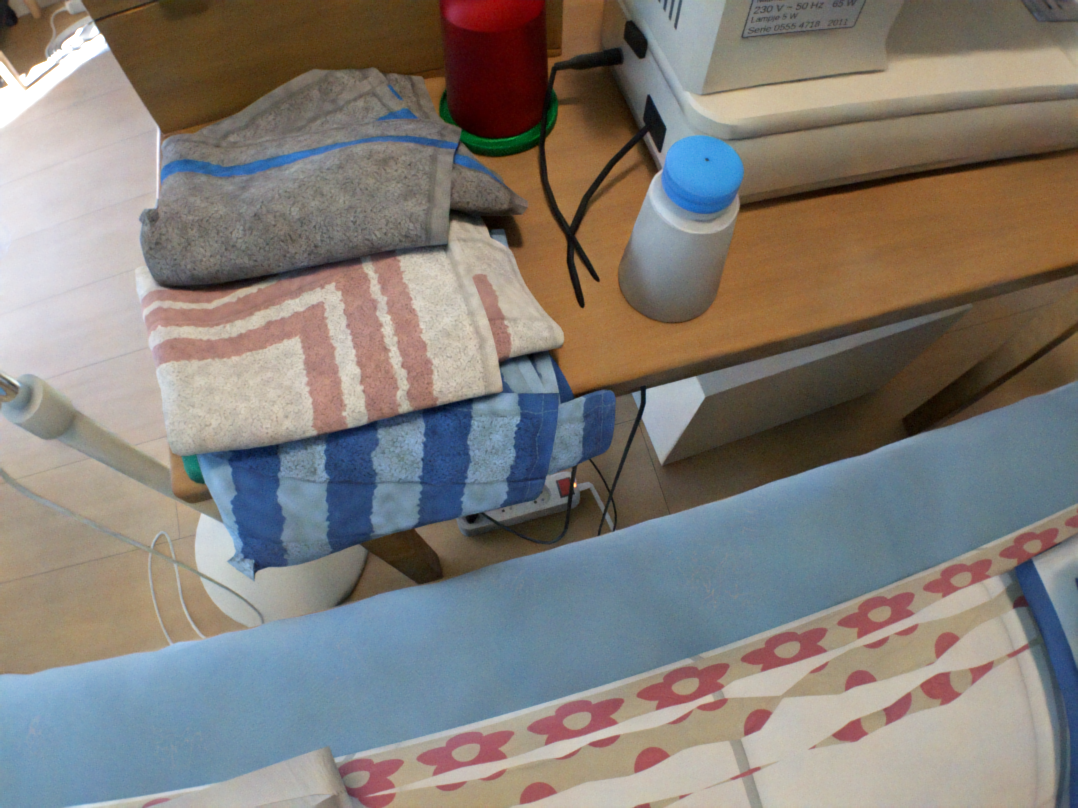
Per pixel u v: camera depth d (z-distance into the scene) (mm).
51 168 1377
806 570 553
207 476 325
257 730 506
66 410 520
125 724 499
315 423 315
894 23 378
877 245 426
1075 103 390
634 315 405
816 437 1159
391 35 428
